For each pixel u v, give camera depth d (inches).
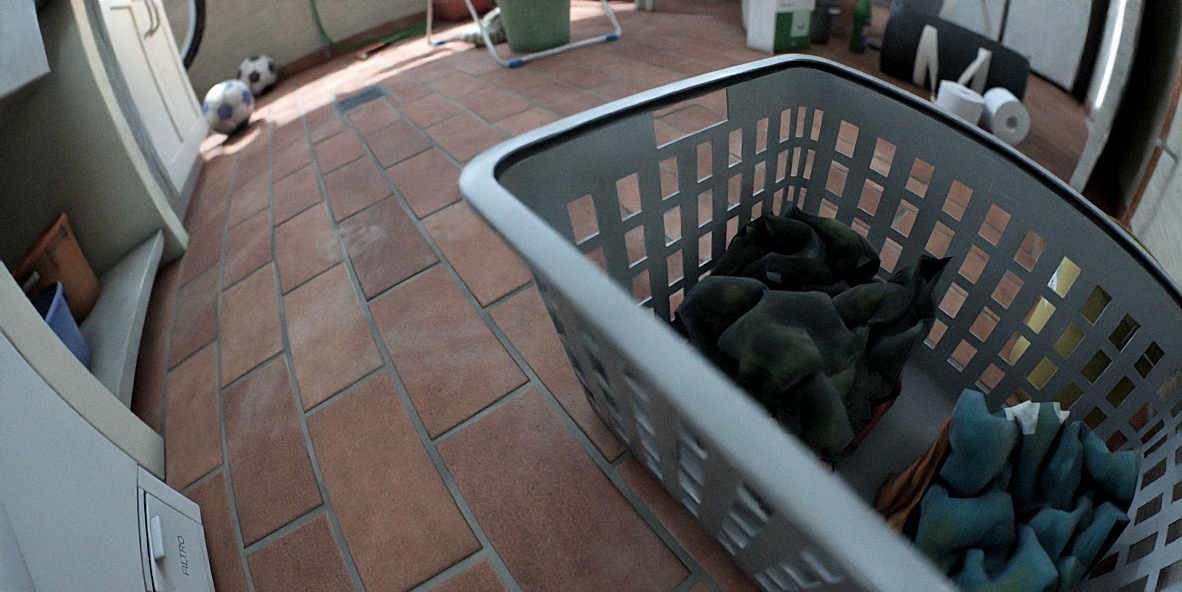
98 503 6.94
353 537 13.43
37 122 12.32
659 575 12.30
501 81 43.88
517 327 19.91
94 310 19.29
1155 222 12.86
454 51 57.43
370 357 19.30
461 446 16.01
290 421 16.97
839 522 4.01
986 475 7.77
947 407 14.65
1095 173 29.04
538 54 48.17
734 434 4.93
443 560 12.96
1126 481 4.56
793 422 10.55
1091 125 42.43
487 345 19.32
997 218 23.11
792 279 14.85
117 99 20.03
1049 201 9.09
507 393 17.60
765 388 11.15
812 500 4.24
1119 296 7.28
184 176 31.29
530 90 40.77
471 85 44.19
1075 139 35.74
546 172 11.03
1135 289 6.61
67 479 5.90
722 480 7.91
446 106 40.40
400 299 21.81
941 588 3.17
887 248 21.64
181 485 14.30
